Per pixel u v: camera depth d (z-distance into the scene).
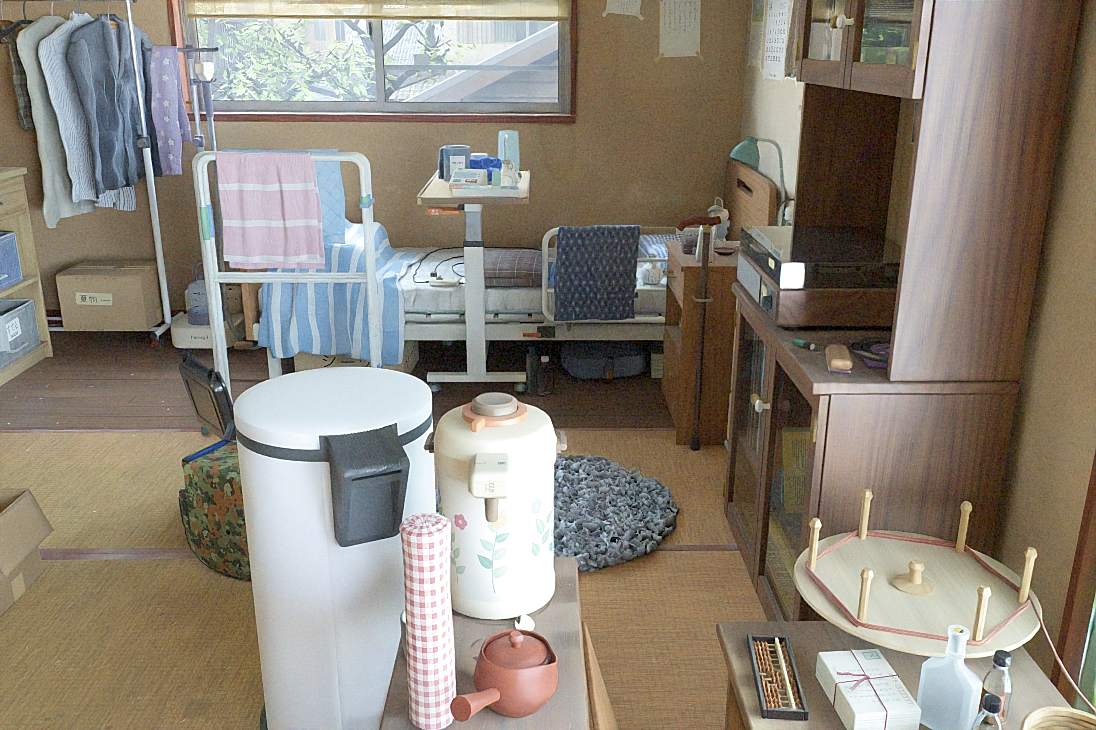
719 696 2.026
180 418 3.491
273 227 3.219
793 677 1.513
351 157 3.157
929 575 1.663
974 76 1.629
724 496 2.727
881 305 2.080
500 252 3.944
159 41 4.250
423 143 4.415
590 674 1.415
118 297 4.166
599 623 2.278
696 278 3.105
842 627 1.518
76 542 2.628
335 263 3.715
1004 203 1.699
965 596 1.601
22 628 2.245
